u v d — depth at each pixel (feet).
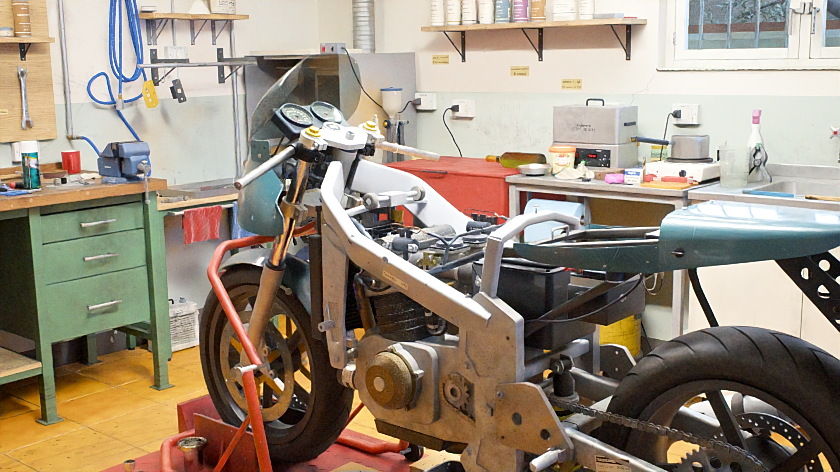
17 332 13.295
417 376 7.615
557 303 6.937
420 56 16.959
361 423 12.593
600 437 6.837
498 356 6.955
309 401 8.947
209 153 16.897
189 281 16.856
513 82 15.782
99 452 11.822
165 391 13.951
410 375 7.633
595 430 7.269
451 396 7.540
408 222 15.176
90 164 15.242
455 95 16.585
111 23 15.041
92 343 15.269
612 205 14.929
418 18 16.866
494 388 7.004
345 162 8.377
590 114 13.714
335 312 7.972
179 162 16.459
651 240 6.256
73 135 14.769
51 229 12.663
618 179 12.715
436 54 16.724
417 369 7.686
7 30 13.616
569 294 6.823
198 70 16.556
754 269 11.631
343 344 7.955
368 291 7.953
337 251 7.835
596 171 13.140
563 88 15.189
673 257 6.029
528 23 14.581
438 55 16.693
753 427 6.629
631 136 13.764
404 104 16.847
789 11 12.880
